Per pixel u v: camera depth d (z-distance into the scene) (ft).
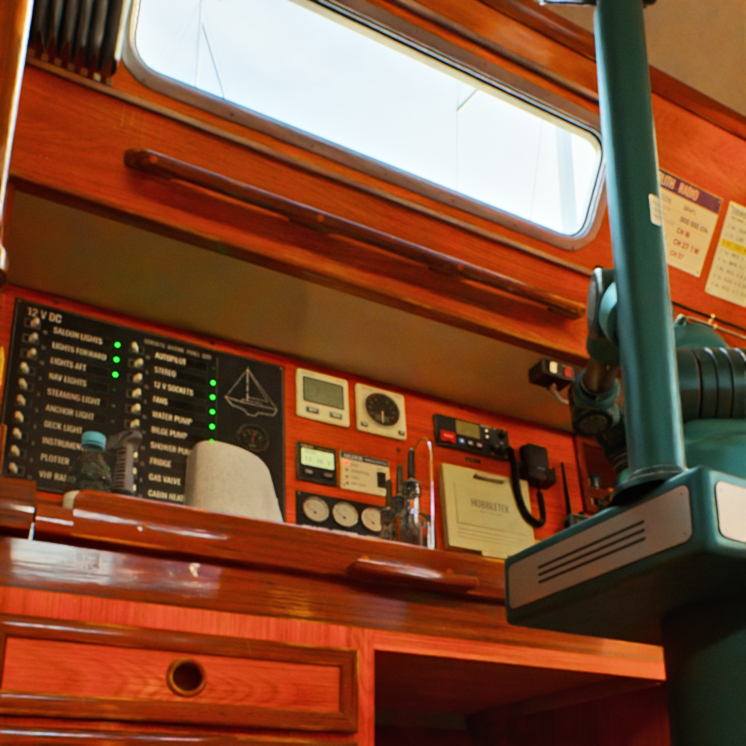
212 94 4.218
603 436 5.440
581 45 4.861
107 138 4.071
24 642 2.769
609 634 3.194
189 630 3.080
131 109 4.075
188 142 4.216
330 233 4.548
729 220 5.640
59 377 4.634
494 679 4.317
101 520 2.953
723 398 3.040
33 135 3.948
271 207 4.302
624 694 4.833
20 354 4.569
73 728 2.766
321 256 4.644
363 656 3.391
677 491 2.393
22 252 4.476
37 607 2.852
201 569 3.153
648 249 2.714
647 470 2.527
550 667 3.829
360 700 3.342
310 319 5.077
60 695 2.768
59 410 4.568
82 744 2.762
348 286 4.771
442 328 5.180
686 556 2.350
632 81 2.878
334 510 5.169
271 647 3.146
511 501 5.796
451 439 5.774
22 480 2.863
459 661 3.873
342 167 4.548
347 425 5.439
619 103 2.871
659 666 4.144
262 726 3.068
